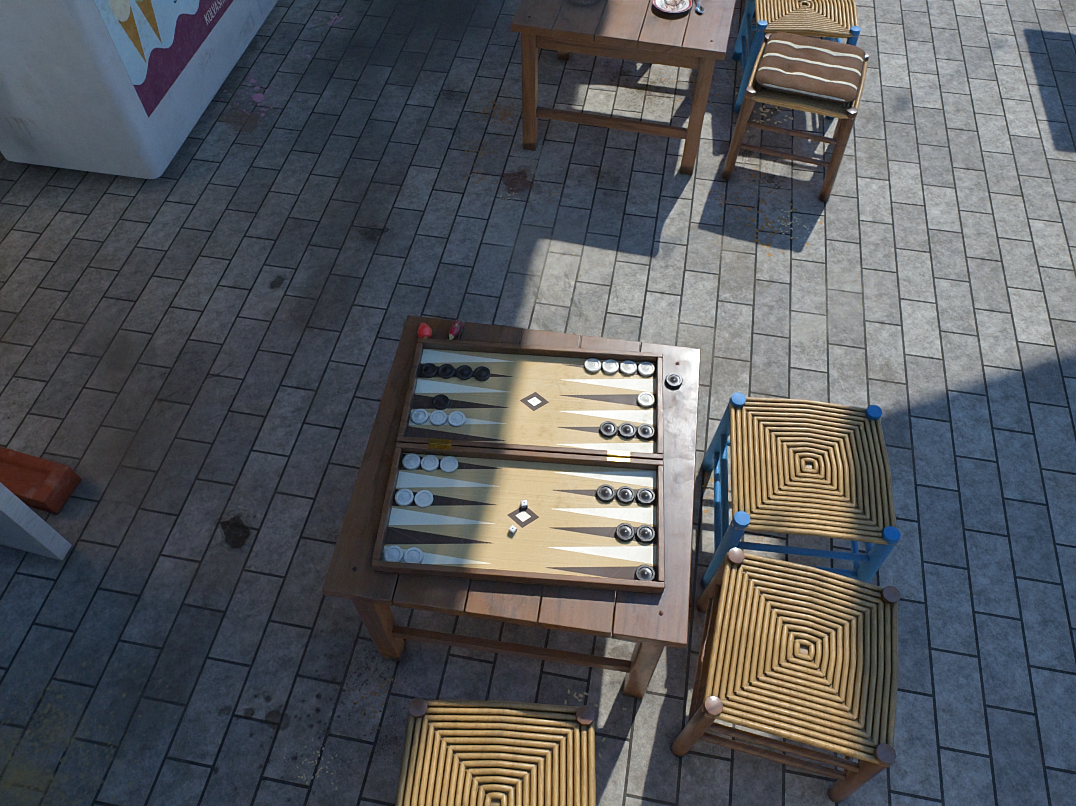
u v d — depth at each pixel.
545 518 1.393
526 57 2.352
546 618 1.301
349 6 3.103
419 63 2.894
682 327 2.207
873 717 1.357
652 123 2.462
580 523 1.387
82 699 1.660
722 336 2.189
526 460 1.452
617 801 1.550
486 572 1.316
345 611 1.762
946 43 2.952
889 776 1.573
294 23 3.039
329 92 2.800
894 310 2.238
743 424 1.676
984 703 1.649
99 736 1.619
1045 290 2.278
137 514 1.895
